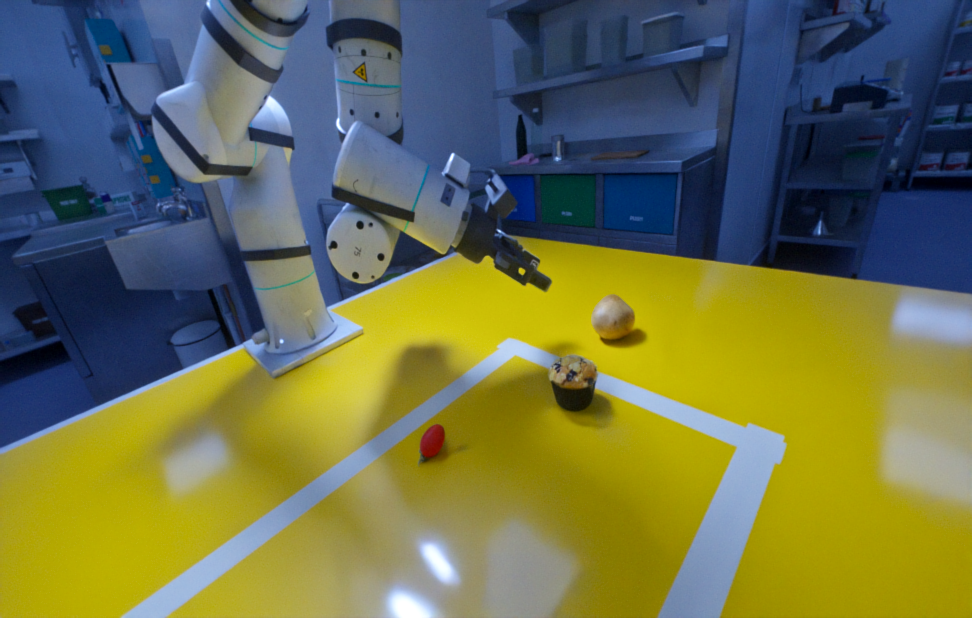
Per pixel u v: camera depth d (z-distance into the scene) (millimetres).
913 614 307
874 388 525
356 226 575
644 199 1757
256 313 1852
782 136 2654
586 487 449
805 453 450
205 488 527
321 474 522
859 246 2524
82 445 650
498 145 2772
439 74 2317
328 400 670
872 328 644
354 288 2017
